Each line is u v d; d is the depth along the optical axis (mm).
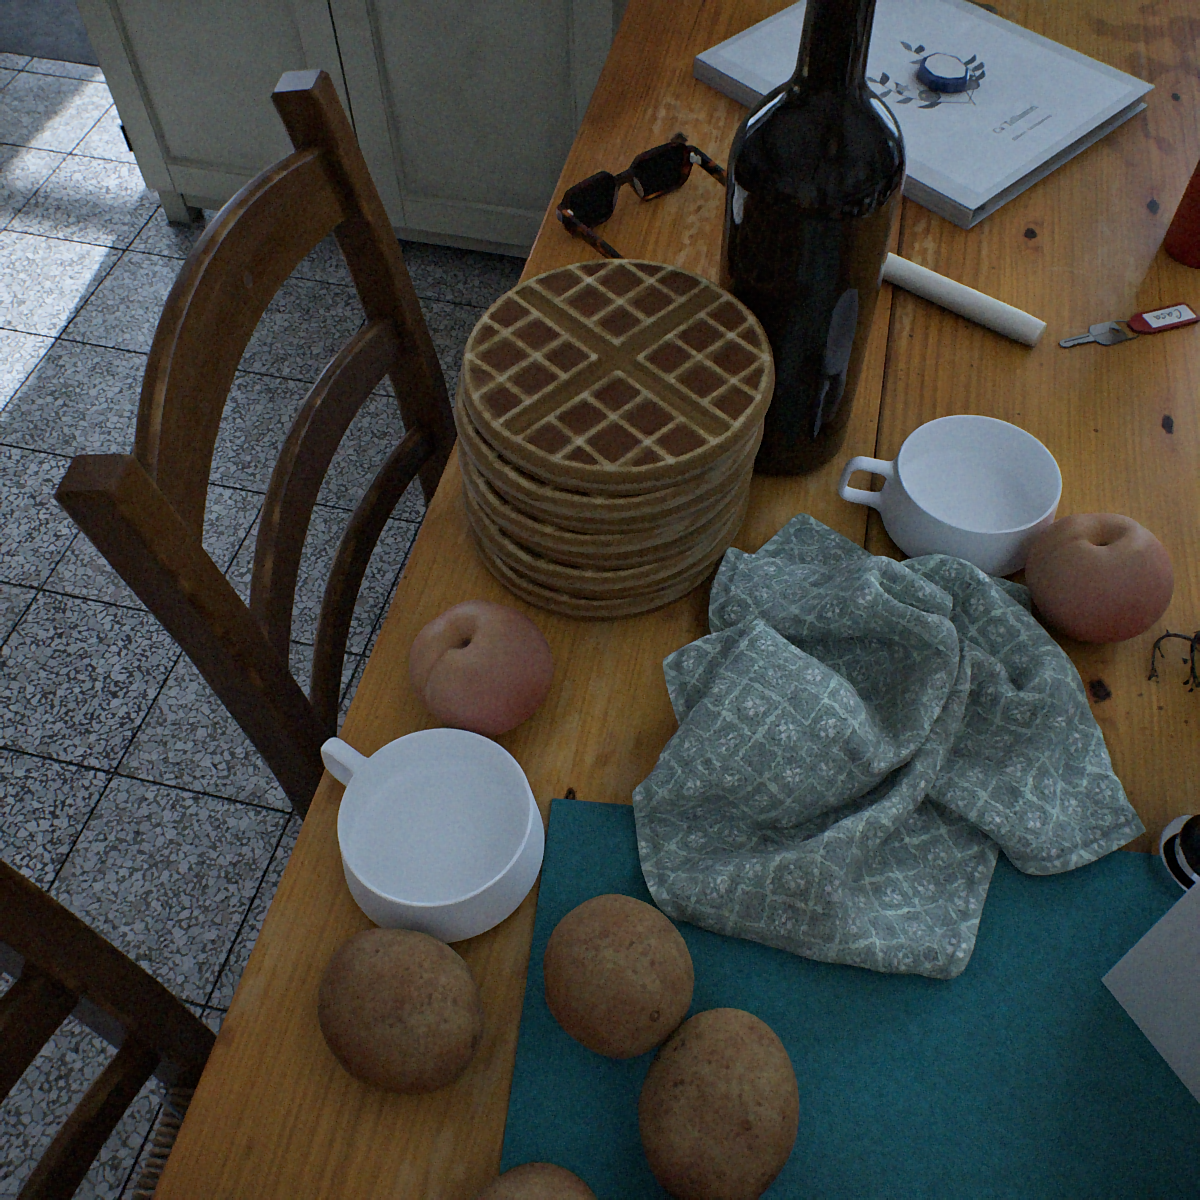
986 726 665
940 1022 586
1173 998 547
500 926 620
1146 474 801
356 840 643
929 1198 541
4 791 1545
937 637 645
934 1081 570
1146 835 646
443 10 1756
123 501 651
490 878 631
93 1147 775
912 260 939
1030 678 658
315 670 957
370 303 1027
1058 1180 544
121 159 2378
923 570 705
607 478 613
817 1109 563
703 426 634
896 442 822
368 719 696
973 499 783
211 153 2077
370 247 978
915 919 604
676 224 971
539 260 946
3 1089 682
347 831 630
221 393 797
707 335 673
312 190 903
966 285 920
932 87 1042
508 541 704
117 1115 793
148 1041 783
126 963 749
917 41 1093
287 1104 570
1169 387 849
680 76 1101
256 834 1502
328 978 558
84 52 2613
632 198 993
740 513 739
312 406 934
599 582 691
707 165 971
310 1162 555
